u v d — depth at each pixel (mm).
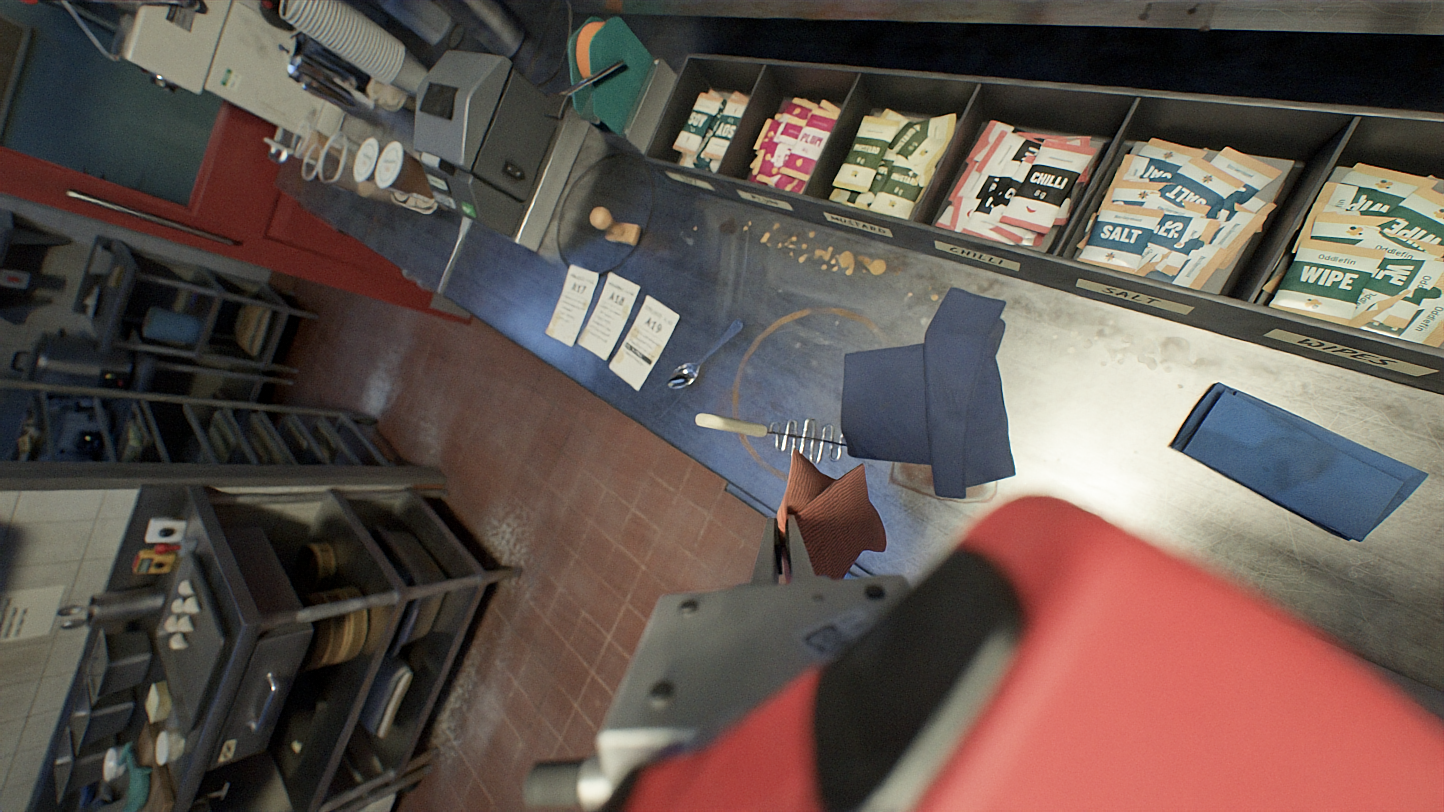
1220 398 394
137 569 1532
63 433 2825
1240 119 389
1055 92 447
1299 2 311
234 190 1656
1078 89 433
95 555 1544
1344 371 378
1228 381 410
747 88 682
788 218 640
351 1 1183
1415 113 331
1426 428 354
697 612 147
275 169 1715
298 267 1869
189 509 1587
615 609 1803
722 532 1629
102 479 1482
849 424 556
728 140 652
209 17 1161
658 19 816
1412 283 344
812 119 595
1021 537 52
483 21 945
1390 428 362
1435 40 378
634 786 70
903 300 552
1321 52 410
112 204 1433
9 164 1310
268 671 1371
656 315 725
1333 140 364
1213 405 404
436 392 2572
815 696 59
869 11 473
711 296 683
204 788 1816
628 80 723
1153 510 421
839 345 581
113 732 1549
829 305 595
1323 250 366
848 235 595
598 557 1876
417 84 1043
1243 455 383
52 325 2912
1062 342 471
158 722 1462
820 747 52
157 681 1513
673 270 724
